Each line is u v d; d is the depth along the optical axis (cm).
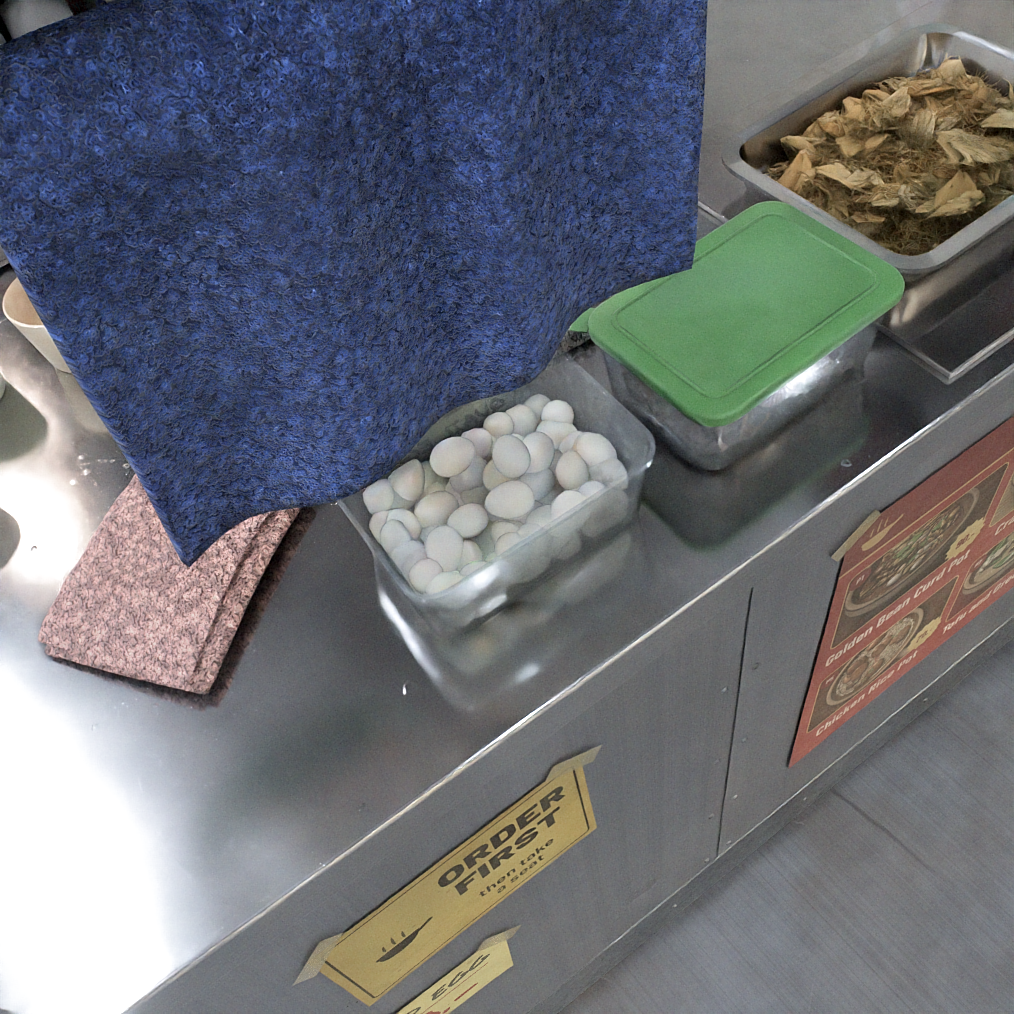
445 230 32.6
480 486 63.5
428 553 60.3
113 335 27.8
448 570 60.1
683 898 116.5
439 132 30.1
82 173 24.3
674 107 34.6
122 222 26.1
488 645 60.8
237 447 33.2
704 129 87.1
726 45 93.9
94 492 71.7
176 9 24.4
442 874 66.9
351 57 26.5
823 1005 122.8
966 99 80.6
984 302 70.9
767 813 114.3
